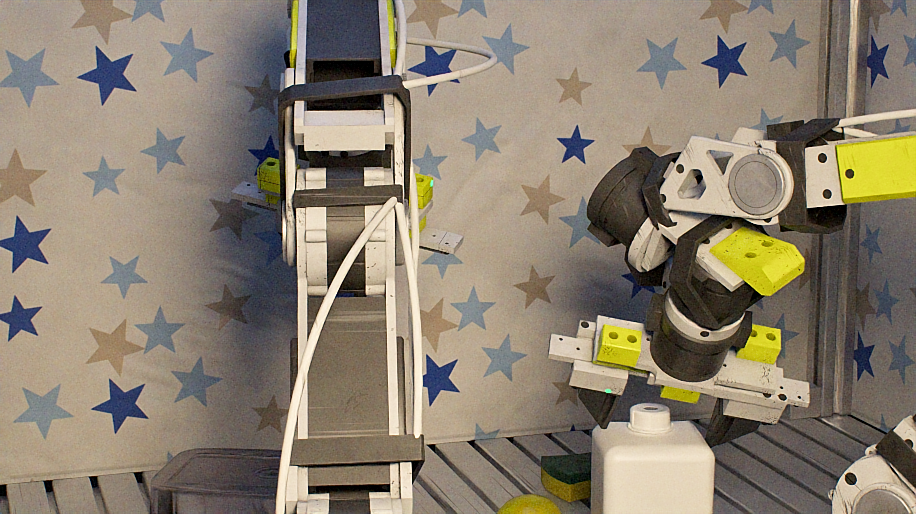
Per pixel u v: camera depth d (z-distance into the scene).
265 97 1.673
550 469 1.630
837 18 1.814
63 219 1.632
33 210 1.622
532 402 1.824
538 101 1.764
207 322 1.696
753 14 1.824
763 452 1.766
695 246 1.132
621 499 1.264
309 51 1.111
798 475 1.689
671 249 1.194
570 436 1.824
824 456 1.752
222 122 1.664
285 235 1.069
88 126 1.624
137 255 1.661
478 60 1.735
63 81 1.609
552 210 1.791
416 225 1.090
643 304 1.845
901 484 1.078
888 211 1.810
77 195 1.632
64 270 1.642
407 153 1.079
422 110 1.726
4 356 1.638
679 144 1.824
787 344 1.911
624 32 1.781
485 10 1.728
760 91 1.843
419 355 1.020
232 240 1.688
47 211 1.626
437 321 1.773
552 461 1.646
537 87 1.761
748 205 1.106
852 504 1.102
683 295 1.150
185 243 1.674
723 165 1.182
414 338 1.023
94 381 1.670
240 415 1.724
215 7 1.642
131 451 1.695
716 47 1.817
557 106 1.772
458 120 1.740
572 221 1.801
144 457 1.700
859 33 1.824
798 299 1.905
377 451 1.007
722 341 1.190
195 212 1.672
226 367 1.710
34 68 1.599
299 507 0.983
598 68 1.779
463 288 1.775
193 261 1.680
